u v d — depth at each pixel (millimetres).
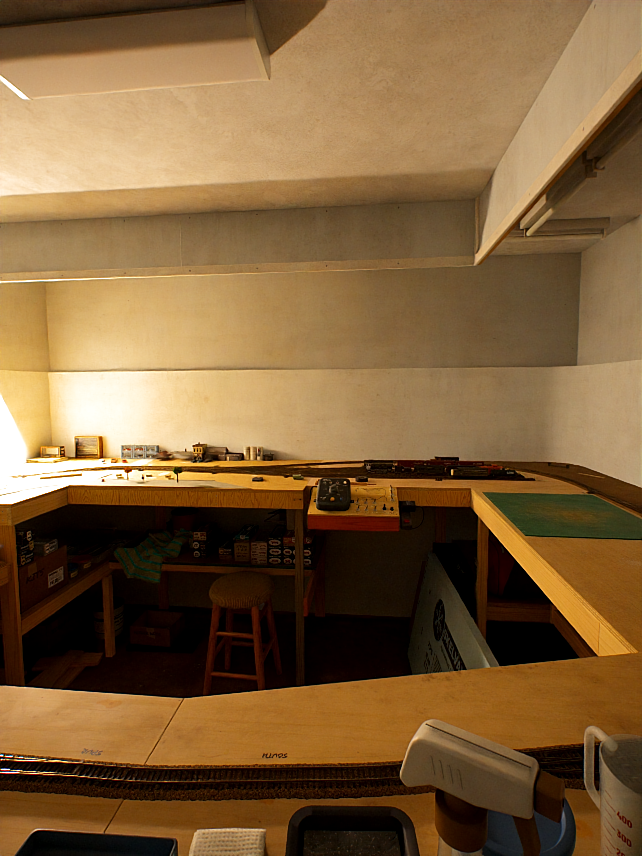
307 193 1789
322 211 1921
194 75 1015
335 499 1897
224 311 2845
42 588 2012
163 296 2880
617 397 2176
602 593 981
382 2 905
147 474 2327
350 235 1917
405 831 433
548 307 2637
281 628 2778
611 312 2272
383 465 2444
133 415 2942
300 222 1935
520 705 637
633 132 1233
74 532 2971
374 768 525
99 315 2936
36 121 1298
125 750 562
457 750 277
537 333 2655
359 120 1303
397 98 1205
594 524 1463
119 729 597
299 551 2039
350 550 2881
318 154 1491
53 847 438
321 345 2797
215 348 2870
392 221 1894
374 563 2871
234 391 2857
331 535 2887
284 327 2813
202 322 2866
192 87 1156
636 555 1200
